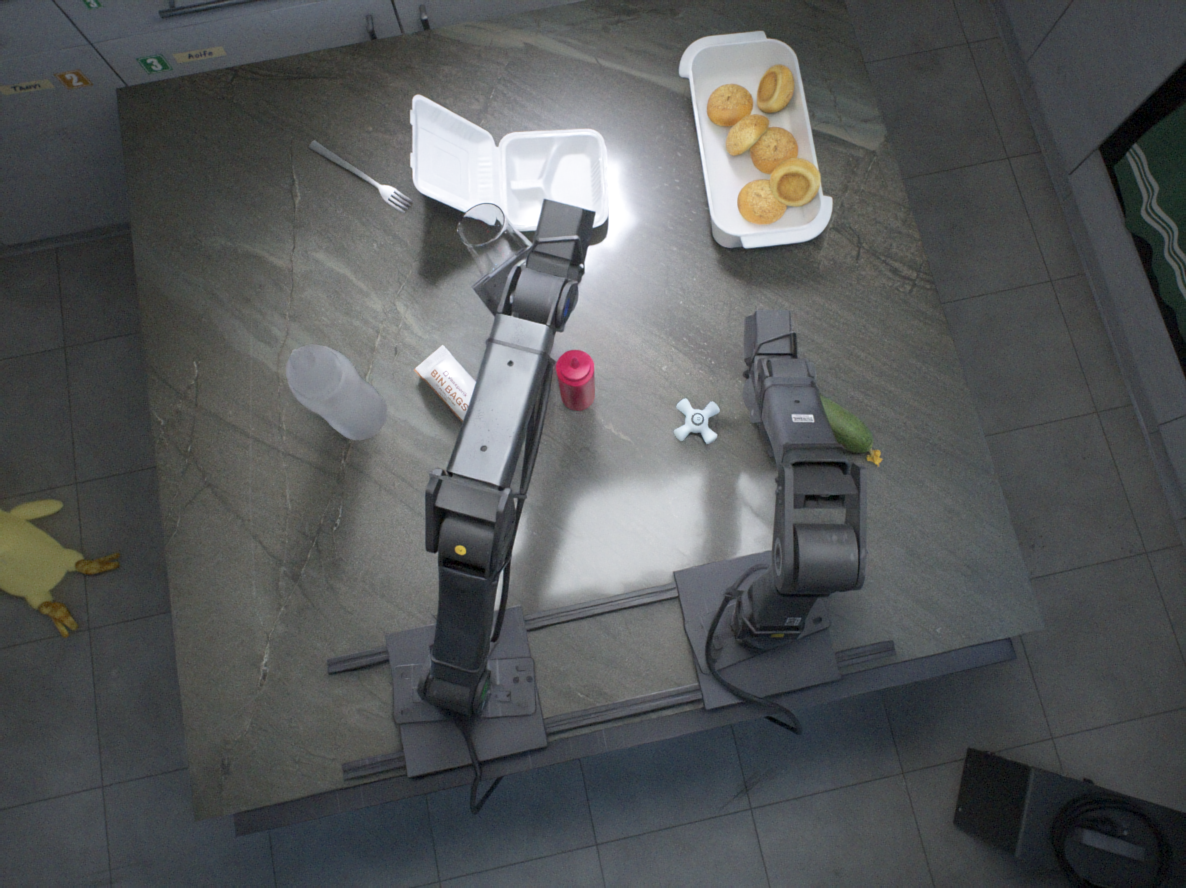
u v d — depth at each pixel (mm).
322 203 1394
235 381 1330
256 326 1349
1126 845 1562
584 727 1221
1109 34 1807
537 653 1242
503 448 873
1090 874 1577
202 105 1432
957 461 1303
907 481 1296
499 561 919
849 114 1429
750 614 1103
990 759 1783
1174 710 1927
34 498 2029
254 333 1347
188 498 1291
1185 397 1809
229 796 1201
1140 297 1880
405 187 1400
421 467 1301
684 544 1276
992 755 1780
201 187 1400
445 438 1311
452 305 1357
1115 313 2074
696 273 1368
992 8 2304
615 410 1320
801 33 1462
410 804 1884
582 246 982
